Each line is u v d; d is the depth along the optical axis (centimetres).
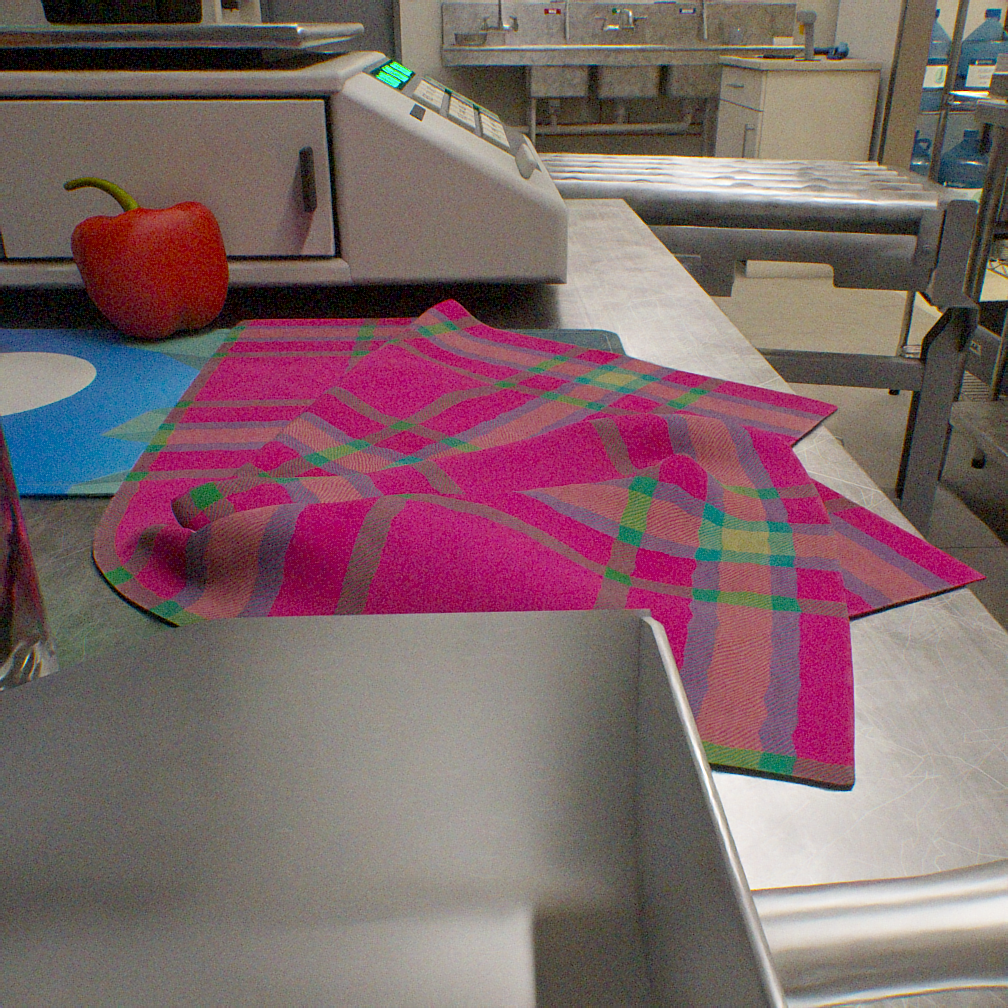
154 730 18.8
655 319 59.4
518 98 687.2
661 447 39.0
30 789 19.1
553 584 28.5
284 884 19.1
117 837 19.1
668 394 47.0
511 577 28.6
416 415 43.4
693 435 39.0
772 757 24.0
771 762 23.8
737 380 49.4
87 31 54.8
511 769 19.1
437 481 35.5
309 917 19.1
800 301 415.3
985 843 21.7
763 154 429.5
